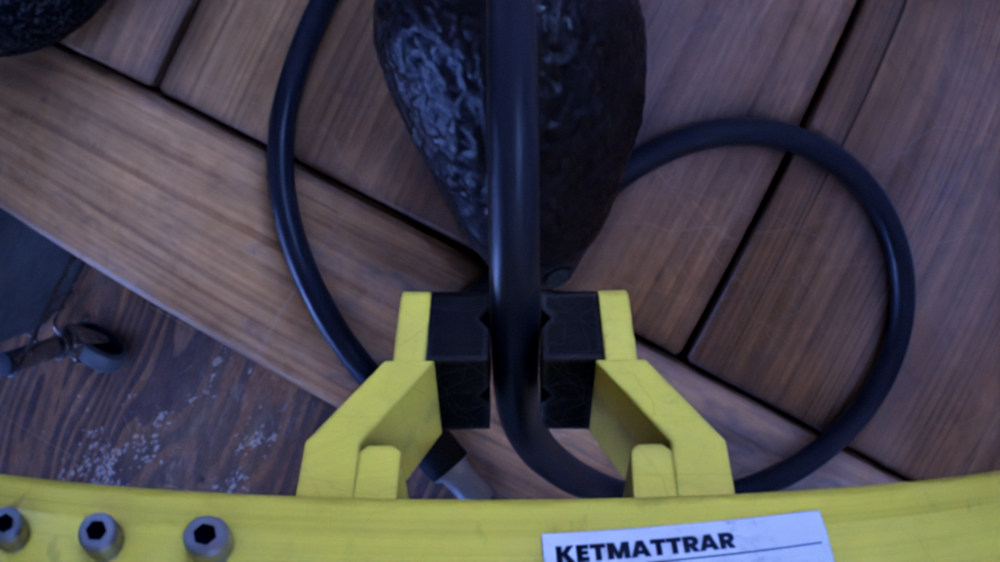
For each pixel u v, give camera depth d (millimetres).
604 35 186
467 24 181
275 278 258
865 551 97
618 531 101
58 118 260
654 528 101
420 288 253
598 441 143
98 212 262
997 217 230
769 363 244
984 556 94
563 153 194
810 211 237
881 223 228
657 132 240
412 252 252
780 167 245
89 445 1103
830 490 105
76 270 932
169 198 259
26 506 103
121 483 1104
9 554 97
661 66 237
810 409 244
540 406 146
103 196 261
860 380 241
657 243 244
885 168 233
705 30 235
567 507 105
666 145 232
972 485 103
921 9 225
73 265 916
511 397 149
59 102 259
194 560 99
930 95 228
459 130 193
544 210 202
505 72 128
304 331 259
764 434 247
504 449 256
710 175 240
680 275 244
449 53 186
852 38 229
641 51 200
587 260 247
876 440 243
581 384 137
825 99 233
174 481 1093
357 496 114
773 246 240
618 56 190
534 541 100
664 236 244
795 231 238
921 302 236
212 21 250
